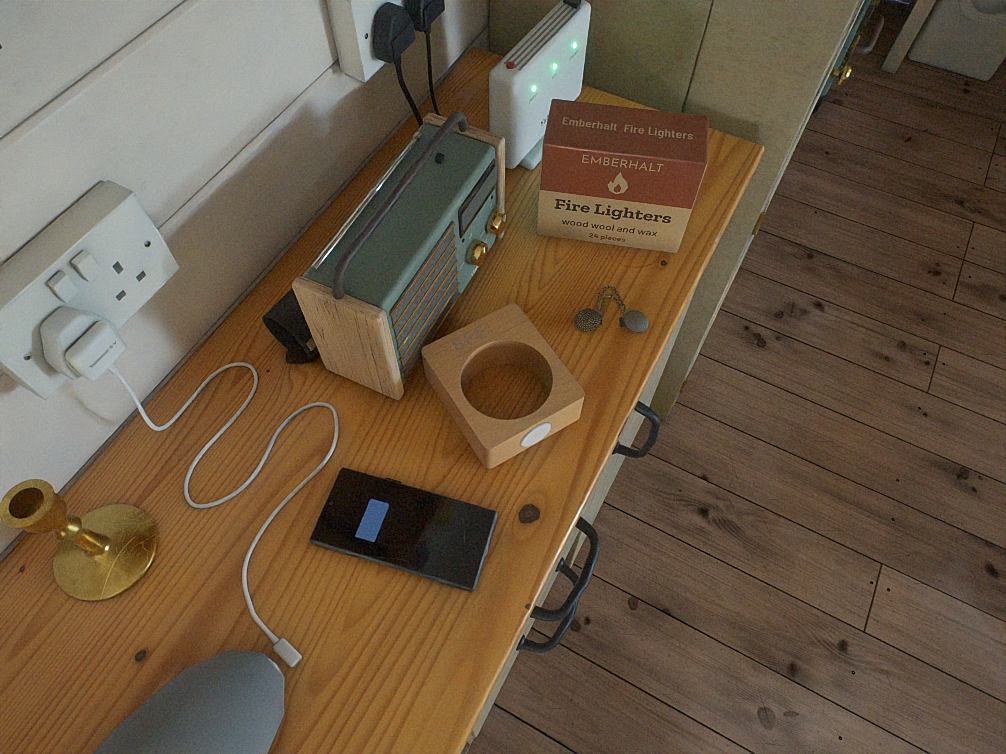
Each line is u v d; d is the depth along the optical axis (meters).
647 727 1.256
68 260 0.499
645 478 1.500
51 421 0.588
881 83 2.171
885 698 1.284
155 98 0.545
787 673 1.304
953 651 1.326
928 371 1.640
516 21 0.953
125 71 0.513
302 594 0.587
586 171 0.699
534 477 0.642
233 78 0.607
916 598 1.375
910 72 2.199
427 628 0.574
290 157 0.720
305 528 0.616
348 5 0.656
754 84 0.857
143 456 0.651
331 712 0.542
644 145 0.679
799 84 0.831
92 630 0.572
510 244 0.785
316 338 0.640
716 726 1.258
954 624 1.351
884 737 1.251
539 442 0.660
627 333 0.724
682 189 0.698
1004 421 1.575
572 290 0.752
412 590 0.589
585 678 1.297
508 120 0.764
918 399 1.602
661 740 1.246
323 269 0.586
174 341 0.681
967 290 1.762
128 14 0.497
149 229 0.552
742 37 0.820
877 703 1.279
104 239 0.518
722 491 1.486
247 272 0.737
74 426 0.613
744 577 1.393
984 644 1.333
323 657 0.562
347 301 0.567
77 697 0.547
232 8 0.575
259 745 0.505
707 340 1.682
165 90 0.550
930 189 1.941
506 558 0.603
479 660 0.561
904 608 1.365
